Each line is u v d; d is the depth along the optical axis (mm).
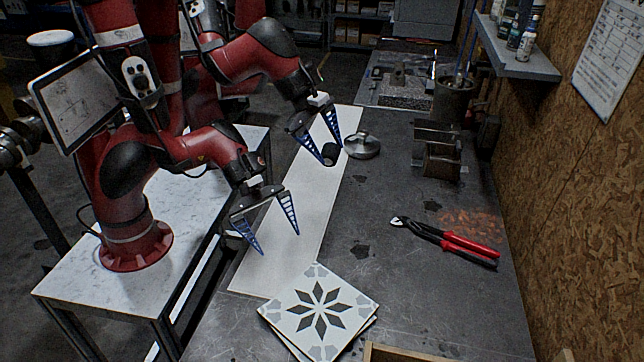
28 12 5414
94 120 810
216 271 2061
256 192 867
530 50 924
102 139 828
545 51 1000
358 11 4843
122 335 1742
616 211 595
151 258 1020
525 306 883
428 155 1279
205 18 836
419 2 2650
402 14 2726
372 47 4995
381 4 4682
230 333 817
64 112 718
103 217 901
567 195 766
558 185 812
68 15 4153
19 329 1752
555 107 887
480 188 1254
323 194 1212
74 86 741
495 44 1006
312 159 1377
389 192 1229
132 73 708
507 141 1216
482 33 1156
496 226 1105
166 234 1093
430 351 789
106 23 660
